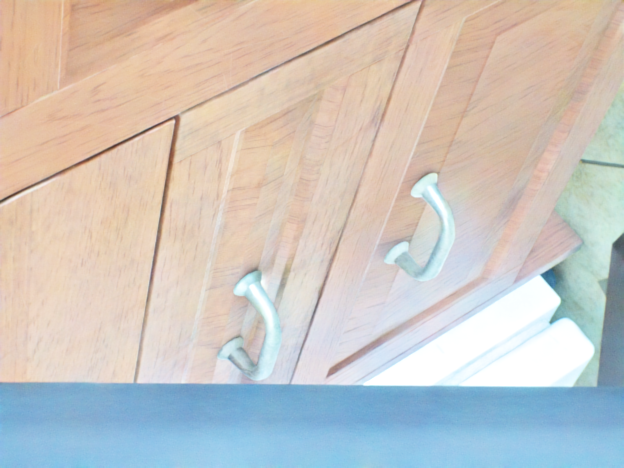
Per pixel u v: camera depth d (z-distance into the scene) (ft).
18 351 3.018
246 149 3.020
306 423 0.172
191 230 3.096
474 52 3.349
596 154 4.900
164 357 3.542
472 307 4.907
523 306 5.162
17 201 2.565
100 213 2.787
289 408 0.175
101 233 2.851
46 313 2.966
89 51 2.399
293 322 3.924
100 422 0.171
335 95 3.053
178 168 2.847
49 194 2.615
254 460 0.165
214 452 0.166
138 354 3.456
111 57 2.419
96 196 2.727
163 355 3.528
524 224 4.560
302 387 0.180
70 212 2.712
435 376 4.961
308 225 3.476
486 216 4.275
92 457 0.164
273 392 0.179
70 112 2.454
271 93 2.850
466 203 4.077
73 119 2.476
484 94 3.550
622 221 4.948
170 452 0.166
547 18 3.435
